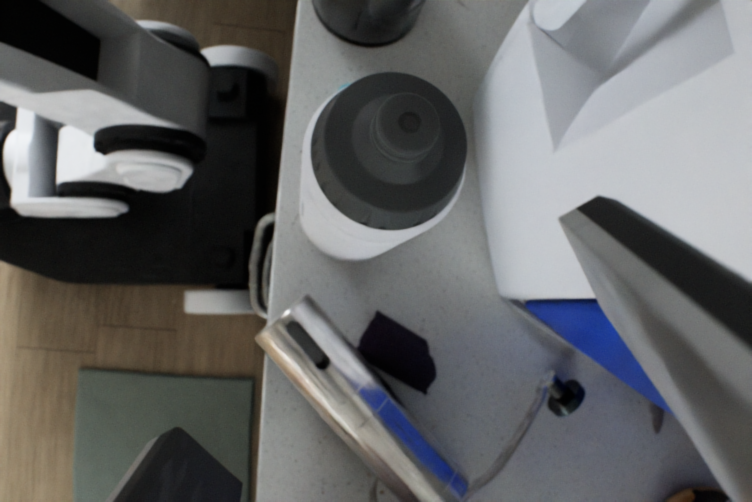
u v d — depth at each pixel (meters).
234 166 1.021
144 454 0.087
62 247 0.965
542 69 0.272
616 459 0.398
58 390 1.094
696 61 0.171
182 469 0.085
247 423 1.163
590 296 0.268
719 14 0.178
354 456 0.359
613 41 0.283
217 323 1.174
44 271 0.955
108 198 0.848
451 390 0.376
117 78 0.521
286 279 0.360
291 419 0.353
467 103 0.396
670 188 0.189
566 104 0.273
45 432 1.080
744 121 0.150
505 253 0.359
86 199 0.827
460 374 0.378
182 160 0.603
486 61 0.402
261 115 1.048
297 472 0.351
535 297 0.332
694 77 0.165
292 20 1.262
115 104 0.495
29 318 1.093
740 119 0.151
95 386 1.105
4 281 1.088
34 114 0.822
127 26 0.507
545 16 0.264
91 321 1.120
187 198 1.020
